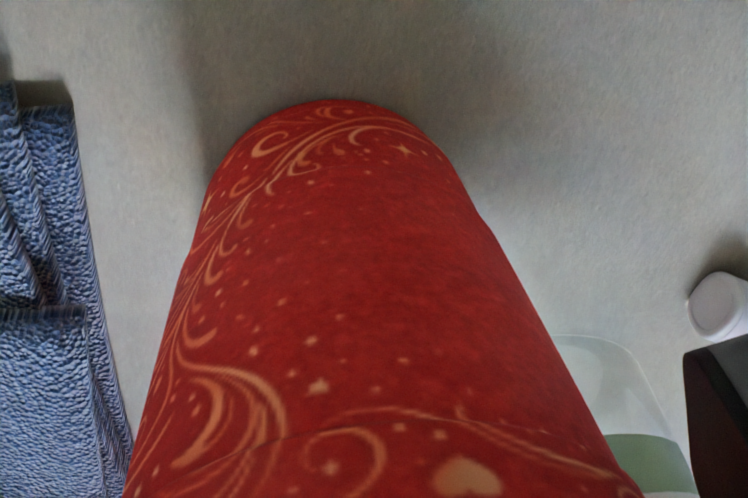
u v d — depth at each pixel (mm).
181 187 143
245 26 124
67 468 157
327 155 112
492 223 156
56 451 153
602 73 137
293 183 105
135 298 159
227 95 132
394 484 59
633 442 151
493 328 82
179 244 151
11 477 158
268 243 94
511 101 139
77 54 124
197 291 96
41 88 127
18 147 124
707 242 166
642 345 186
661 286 174
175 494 66
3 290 133
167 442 75
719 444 61
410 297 82
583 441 74
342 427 65
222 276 94
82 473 158
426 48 130
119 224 147
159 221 147
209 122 135
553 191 153
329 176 105
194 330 89
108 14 120
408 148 120
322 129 120
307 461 62
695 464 72
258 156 119
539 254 163
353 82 133
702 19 131
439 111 139
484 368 75
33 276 135
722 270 173
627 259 167
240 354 78
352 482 59
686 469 150
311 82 132
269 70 130
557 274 168
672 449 153
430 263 89
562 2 127
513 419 70
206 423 72
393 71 133
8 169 126
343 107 128
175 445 73
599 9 129
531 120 142
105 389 168
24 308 136
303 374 72
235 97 132
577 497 62
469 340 78
